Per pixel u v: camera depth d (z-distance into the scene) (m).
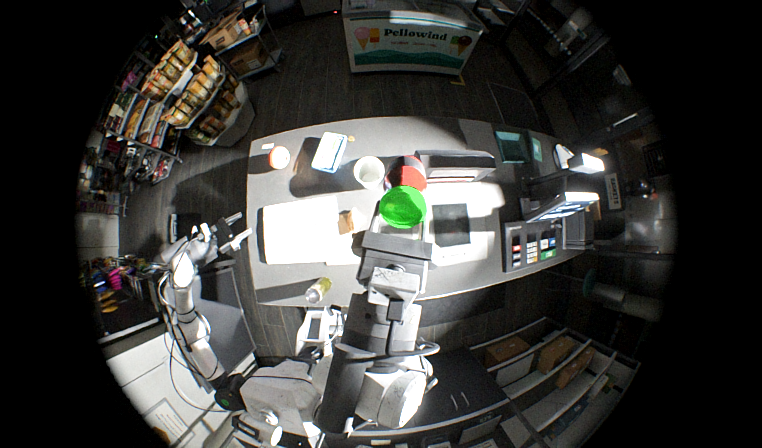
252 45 1.144
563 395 0.497
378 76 1.611
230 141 1.493
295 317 1.517
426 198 0.635
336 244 0.615
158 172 1.263
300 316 1.518
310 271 0.624
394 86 1.606
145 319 0.467
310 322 0.856
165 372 0.343
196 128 1.024
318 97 1.598
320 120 1.587
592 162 0.268
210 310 0.987
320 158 0.601
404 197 0.232
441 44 1.106
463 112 1.599
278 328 1.510
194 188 1.560
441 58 1.298
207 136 1.180
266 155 0.640
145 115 0.706
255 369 1.358
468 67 1.631
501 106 1.606
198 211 1.550
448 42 1.066
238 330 1.236
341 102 1.595
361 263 0.210
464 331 1.516
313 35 1.650
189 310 0.323
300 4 1.271
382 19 0.857
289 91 1.603
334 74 1.612
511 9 0.846
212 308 1.017
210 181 1.563
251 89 1.610
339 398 0.109
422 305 1.524
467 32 0.893
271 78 1.615
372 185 0.561
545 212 0.427
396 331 0.159
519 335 1.393
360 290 0.623
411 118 0.647
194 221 1.541
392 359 0.146
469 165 0.497
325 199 0.622
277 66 1.506
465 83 1.617
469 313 1.520
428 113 1.594
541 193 0.639
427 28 0.932
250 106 1.512
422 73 1.581
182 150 1.582
